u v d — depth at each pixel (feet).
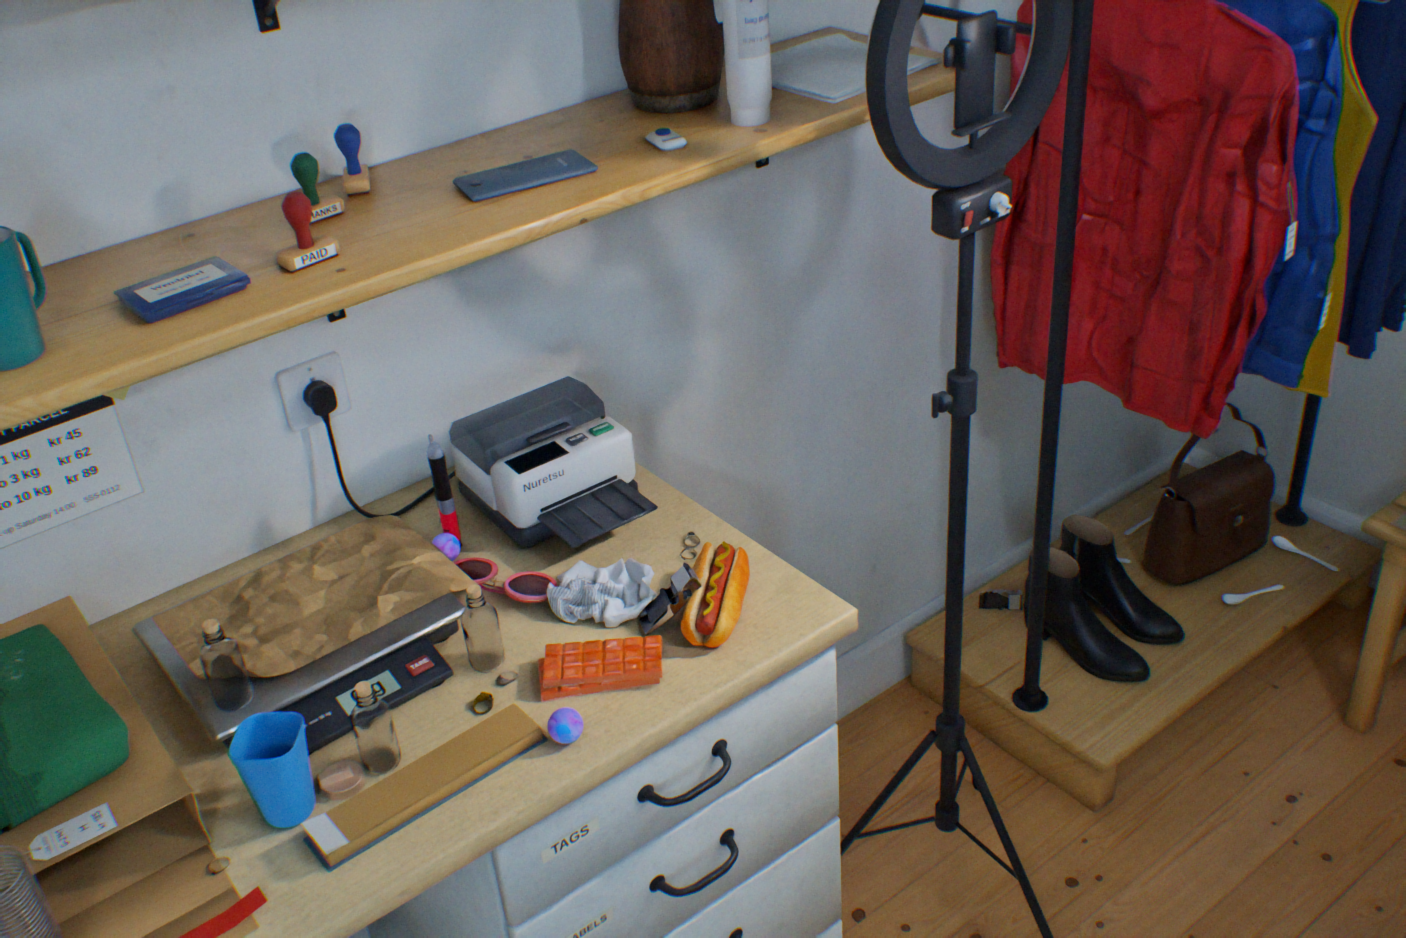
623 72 5.542
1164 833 7.645
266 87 4.905
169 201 4.845
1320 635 8.930
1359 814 7.649
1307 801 7.758
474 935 4.937
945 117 7.178
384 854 4.154
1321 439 9.246
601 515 5.355
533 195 4.851
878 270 7.311
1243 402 9.643
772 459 7.365
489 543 5.515
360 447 5.726
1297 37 6.147
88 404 4.935
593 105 5.678
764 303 6.876
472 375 5.939
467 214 4.746
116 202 4.734
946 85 5.648
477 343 5.892
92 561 5.182
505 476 5.308
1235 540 8.795
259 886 4.085
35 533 4.996
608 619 4.978
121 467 5.103
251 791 4.176
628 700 4.656
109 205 4.723
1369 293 7.316
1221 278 6.327
